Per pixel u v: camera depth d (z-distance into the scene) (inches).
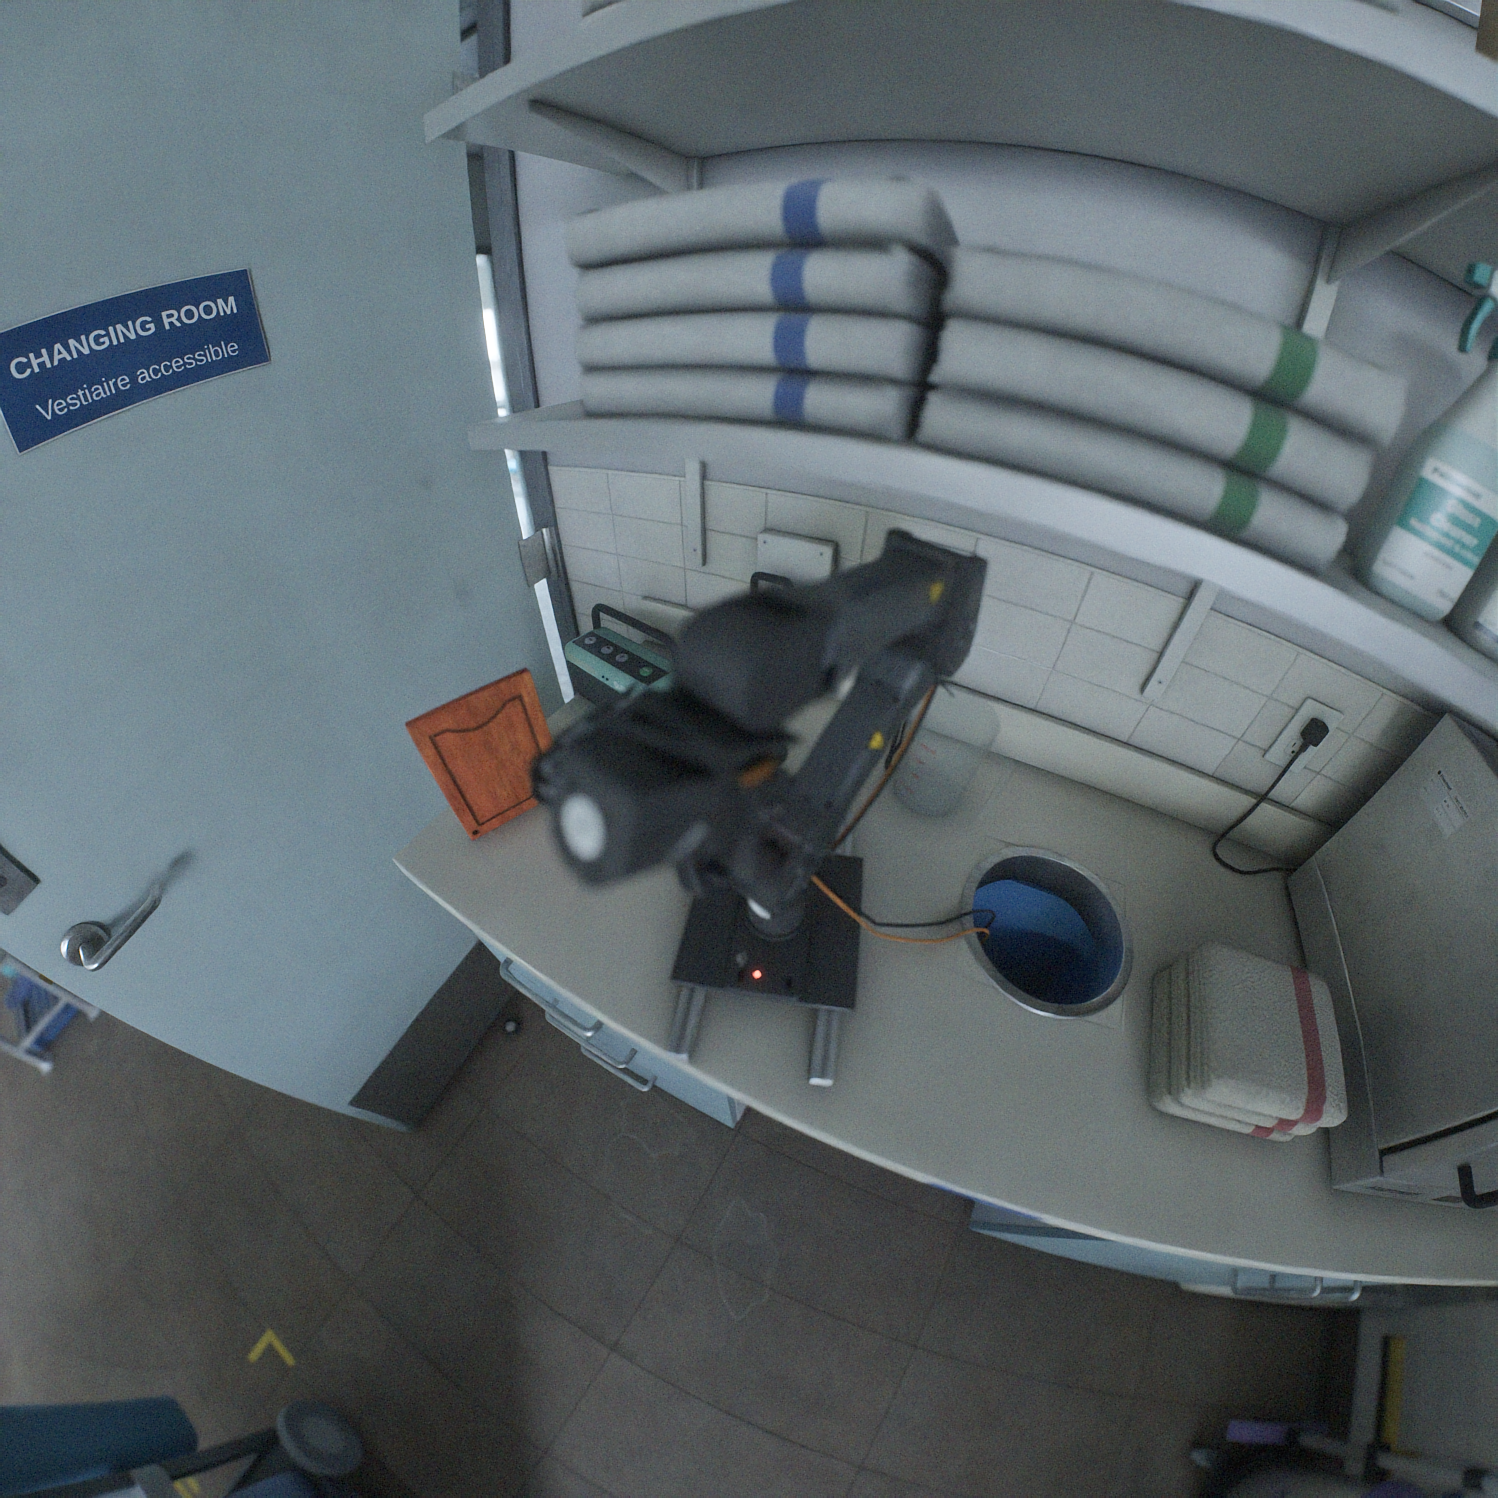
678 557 32.99
